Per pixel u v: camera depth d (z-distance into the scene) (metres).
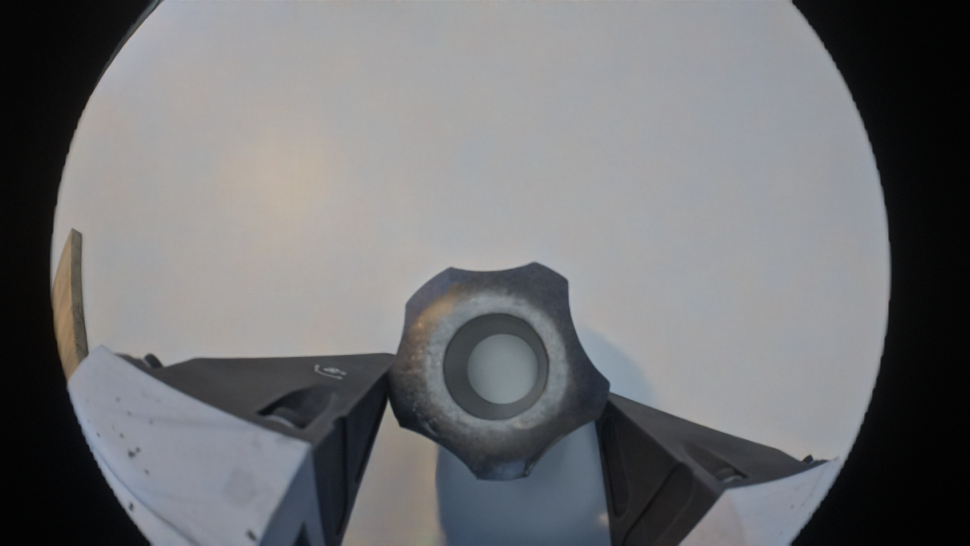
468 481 0.114
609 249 0.126
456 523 0.111
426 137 0.143
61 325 0.135
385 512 0.113
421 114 0.145
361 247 0.135
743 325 0.114
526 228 0.130
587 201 0.130
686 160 0.130
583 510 0.107
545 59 0.146
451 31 0.155
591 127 0.137
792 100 0.131
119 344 0.141
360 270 0.133
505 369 0.121
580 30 0.149
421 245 0.133
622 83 0.140
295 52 0.165
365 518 0.113
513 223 0.131
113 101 0.202
